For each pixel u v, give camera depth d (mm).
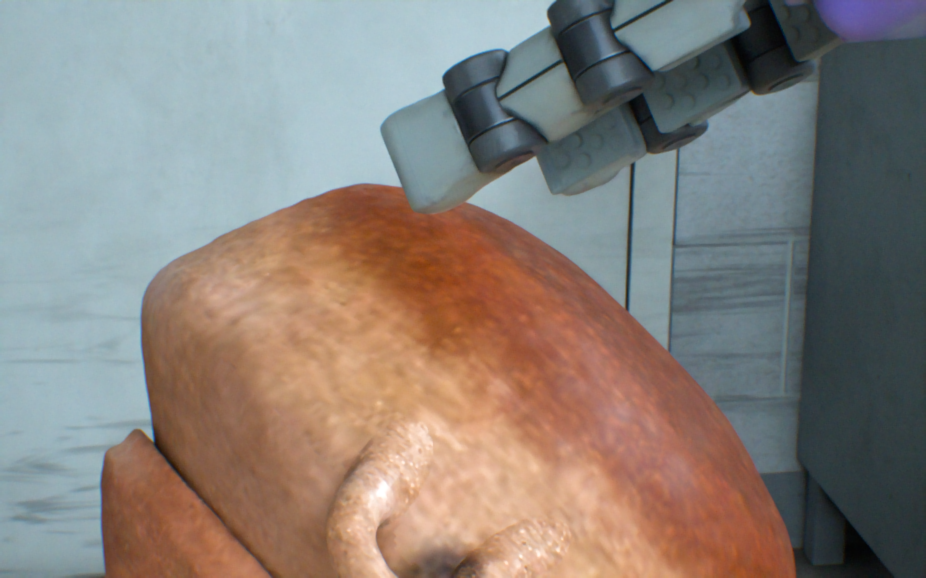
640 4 459
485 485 735
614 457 750
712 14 454
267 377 750
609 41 461
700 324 3306
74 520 3238
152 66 3089
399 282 767
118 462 808
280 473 743
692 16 455
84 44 3067
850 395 3160
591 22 462
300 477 738
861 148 3089
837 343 3201
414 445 733
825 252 3233
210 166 3136
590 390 755
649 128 521
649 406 766
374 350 751
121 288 3161
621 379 765
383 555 728
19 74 3064
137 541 788
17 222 3115
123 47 3076
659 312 3285
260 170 3148
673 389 784
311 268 779
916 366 2935
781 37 505
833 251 3203
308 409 742
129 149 3113
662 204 3244
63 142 3097
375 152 3167
